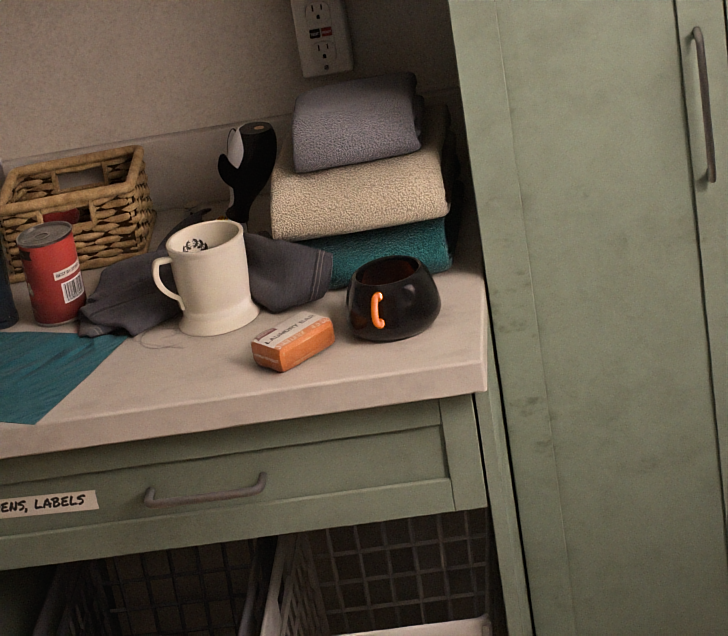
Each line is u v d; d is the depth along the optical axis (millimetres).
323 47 2712
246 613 2531
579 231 2379
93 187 2796
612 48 2293
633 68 2300
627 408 2460
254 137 2590
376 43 2748
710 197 2345
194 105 2799
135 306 2473
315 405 2246
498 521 2320
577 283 2403
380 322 2269
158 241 2731
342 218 2400
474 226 2568
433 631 2428
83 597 2813
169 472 2332
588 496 2509
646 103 2314
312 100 2520
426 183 2392
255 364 2312
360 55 2756
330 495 2323
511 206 2366
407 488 2312
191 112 2803
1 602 2545
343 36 2707
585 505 2514
